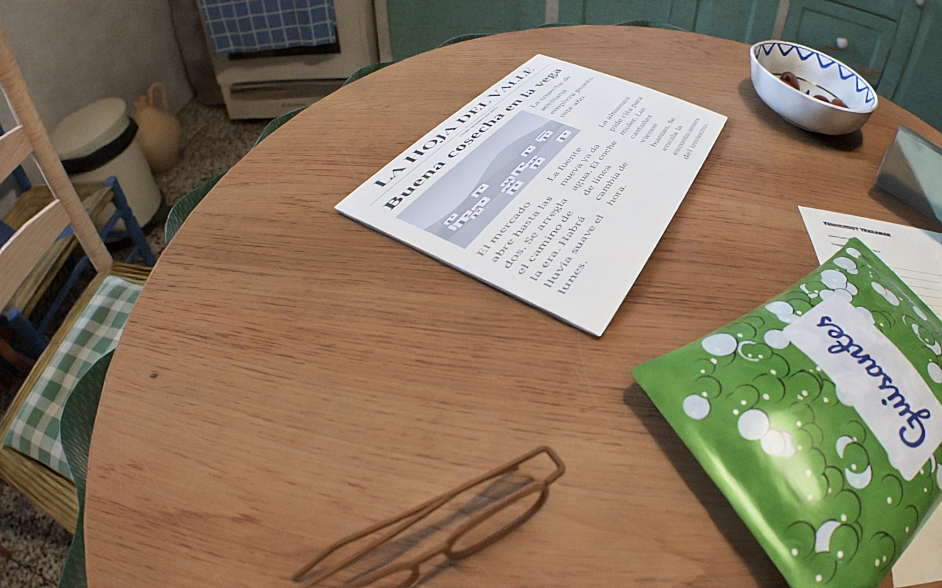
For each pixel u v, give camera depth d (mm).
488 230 371
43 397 601
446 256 356
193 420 286
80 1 1333
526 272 346
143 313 337
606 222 375
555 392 296
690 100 500
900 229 381
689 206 394
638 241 363
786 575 203
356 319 331
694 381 267
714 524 243
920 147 338
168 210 1552
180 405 292
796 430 235
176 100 2014
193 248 377
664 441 274
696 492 255
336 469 269
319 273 357
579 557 237
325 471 268
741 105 499
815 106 420
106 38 1513
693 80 529
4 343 918
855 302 281
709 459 245
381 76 533
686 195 403
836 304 281
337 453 275
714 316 327
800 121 445
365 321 330
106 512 245
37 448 558
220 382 302
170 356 314
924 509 203
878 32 1287
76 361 639
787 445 233
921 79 1341
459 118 464
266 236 382
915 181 368
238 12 1453
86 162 1258
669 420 260
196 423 284
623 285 338
